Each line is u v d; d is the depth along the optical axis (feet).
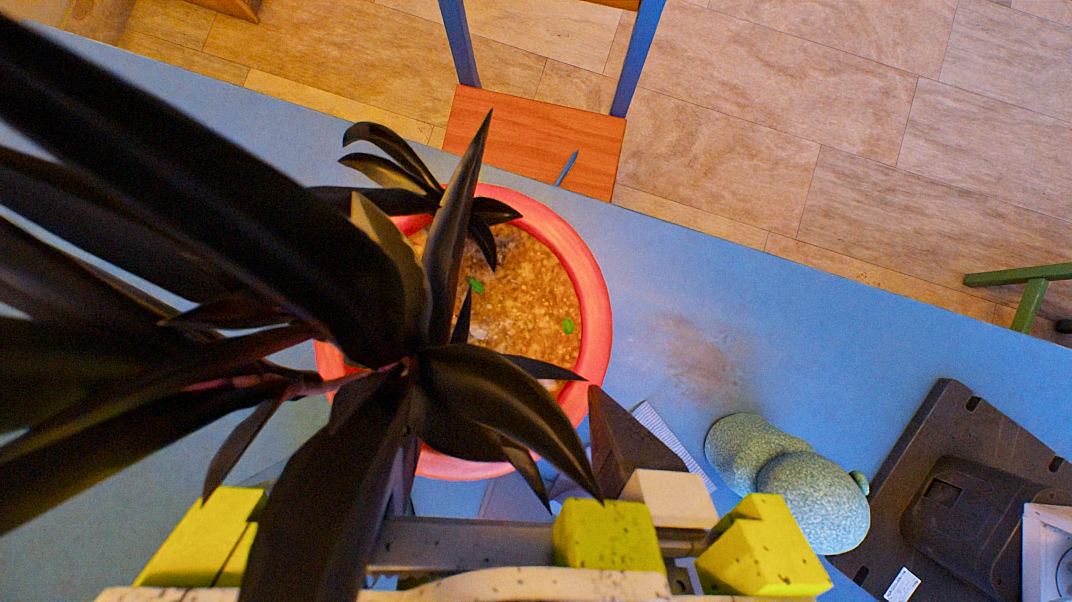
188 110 0.965
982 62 3.485
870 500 0.906
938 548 0.808
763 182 3.363
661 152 3.363
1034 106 3.466
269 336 0.303
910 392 0.953
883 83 3.451
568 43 3.415
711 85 3.416
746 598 0.296
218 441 0.910
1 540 0.885
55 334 0.198
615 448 0.424
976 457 0.914
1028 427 0.953
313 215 0.209
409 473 0.385
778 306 0.961
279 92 3.329
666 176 3.349
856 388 0.951
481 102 2.205
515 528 0.300
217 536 0.269
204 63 3.333
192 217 0.169
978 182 3.404
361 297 0.287
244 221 0.200
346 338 0.277
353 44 3.373
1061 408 0.958
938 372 0.958
